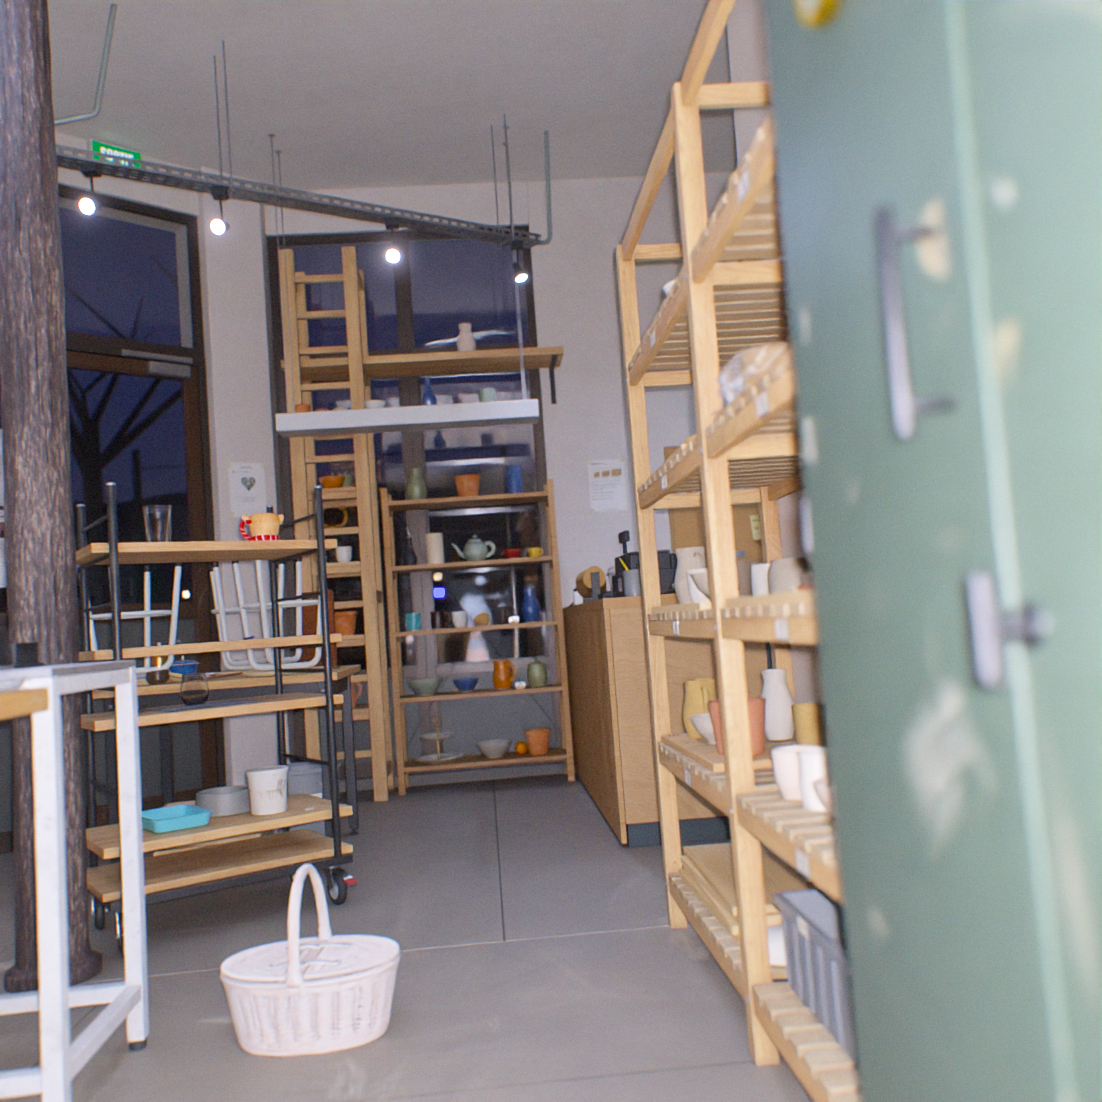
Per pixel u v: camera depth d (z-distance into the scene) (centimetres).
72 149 407.7
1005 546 68.8
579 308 600.2
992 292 69.5
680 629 241.1
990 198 69.0
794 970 187.3
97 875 320.2
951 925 82.5
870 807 98.2
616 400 597.5
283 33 442.2
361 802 530.6
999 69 67.0
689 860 271.2
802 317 108.2
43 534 281.5
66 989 185.3
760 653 389.7
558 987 243.1
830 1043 166.8
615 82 500.8
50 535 282.3
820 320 102.8
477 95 503.6
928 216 78.1
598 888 328.7
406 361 553.0
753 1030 195.2
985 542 71.1
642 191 256.9
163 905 349.1
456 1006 235.8
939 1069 86.9
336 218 595.3
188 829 317.1
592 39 462.7
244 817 331.0
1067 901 65.5
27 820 275.1
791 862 163.0
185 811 340.2
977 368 70.7
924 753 85.1
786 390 149.1
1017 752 68.8
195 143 532.4
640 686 385.9
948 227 73.6
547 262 601.1
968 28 70.7
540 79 493.0
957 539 76.7
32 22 294.2
